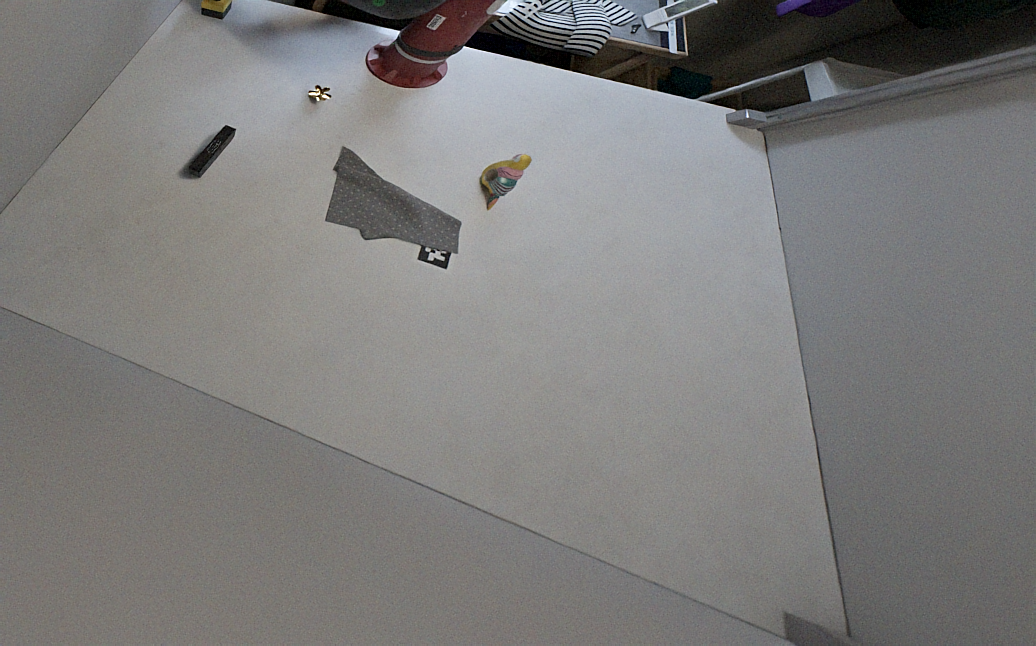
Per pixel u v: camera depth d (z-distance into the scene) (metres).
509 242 0.716
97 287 0.682
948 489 0.466
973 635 0.416
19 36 0.554
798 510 0.533
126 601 0.223
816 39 1.441
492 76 0.907
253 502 0.363
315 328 0.648
